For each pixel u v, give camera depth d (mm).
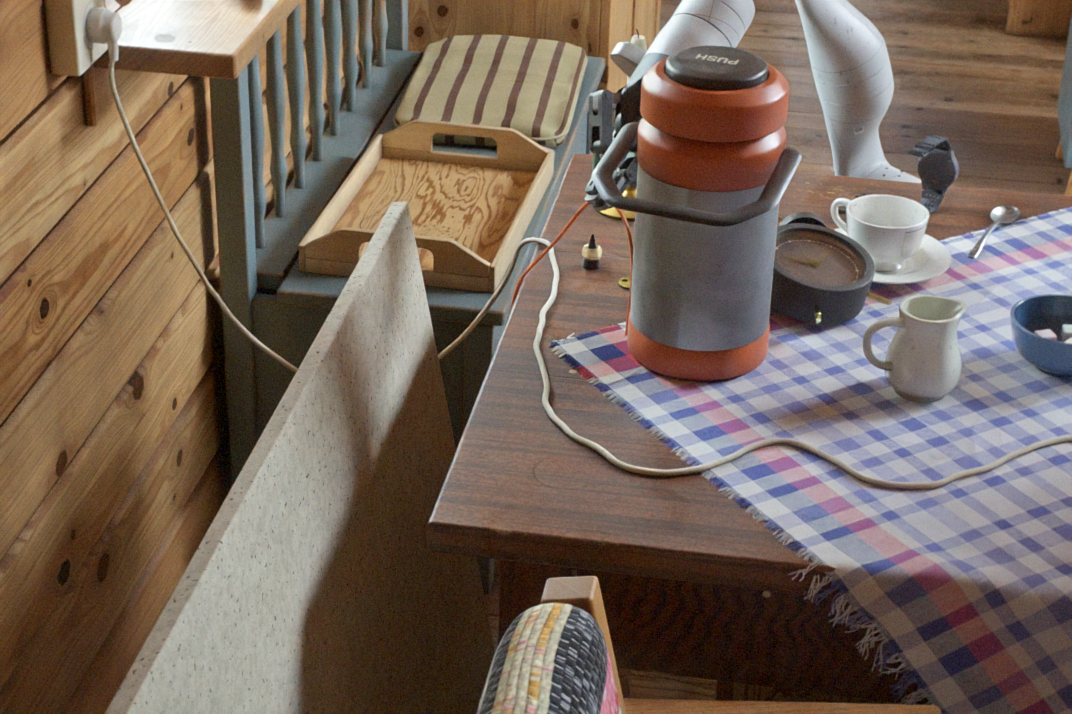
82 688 2399
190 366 2678
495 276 2690
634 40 2159
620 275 2101
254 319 2740
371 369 1904
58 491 2254
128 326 2422
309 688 1685
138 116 2384
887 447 1808
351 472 1827
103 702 2472
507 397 1875
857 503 1727
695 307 1868
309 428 1722
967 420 1853
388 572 1919
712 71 1796
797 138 4368
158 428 2572
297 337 2741
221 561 1512
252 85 2692
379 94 3323
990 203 2278
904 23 5030
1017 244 2183
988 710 1667
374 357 1915
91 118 2212
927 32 4975
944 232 2208
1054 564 1653
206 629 1476
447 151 3120
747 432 1827
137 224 2419
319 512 1735
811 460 1787
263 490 1606
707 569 1663
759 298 1888
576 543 1674
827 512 1714
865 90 2460
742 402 1874
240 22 2246
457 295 2695
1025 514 1717
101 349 2339
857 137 2535
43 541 2219
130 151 2379
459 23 3568
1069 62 4116
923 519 1707
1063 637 1625
